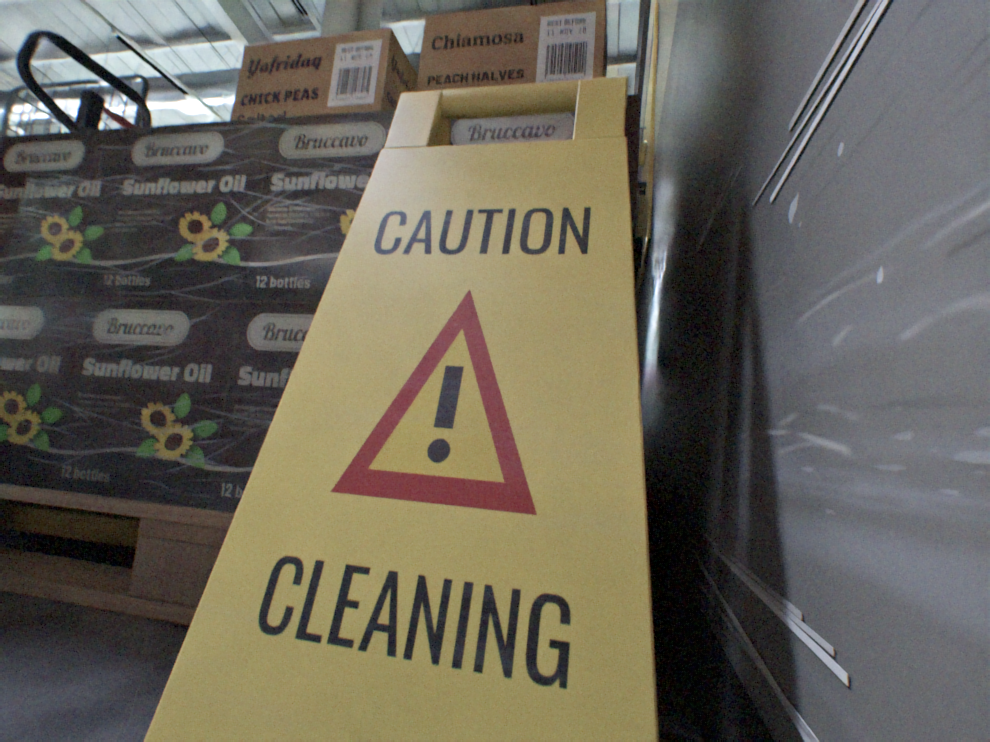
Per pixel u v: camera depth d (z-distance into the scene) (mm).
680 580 635
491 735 234
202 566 635
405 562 275
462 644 252
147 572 650
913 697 157
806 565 245
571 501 274
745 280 387
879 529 181
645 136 1945
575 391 301
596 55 760
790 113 299
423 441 304
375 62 837
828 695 216
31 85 1240
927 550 154
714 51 572
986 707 128
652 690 231
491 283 346
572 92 423
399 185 404
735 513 386
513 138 652
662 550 851
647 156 1712
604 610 248
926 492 155
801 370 263
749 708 321
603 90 410
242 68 902
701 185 622
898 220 178
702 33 672
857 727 190
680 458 699
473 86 792
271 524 298
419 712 243
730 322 431
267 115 867
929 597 152
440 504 286
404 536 281
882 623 177
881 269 188
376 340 342
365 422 317
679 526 679
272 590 281
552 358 313
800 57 287
